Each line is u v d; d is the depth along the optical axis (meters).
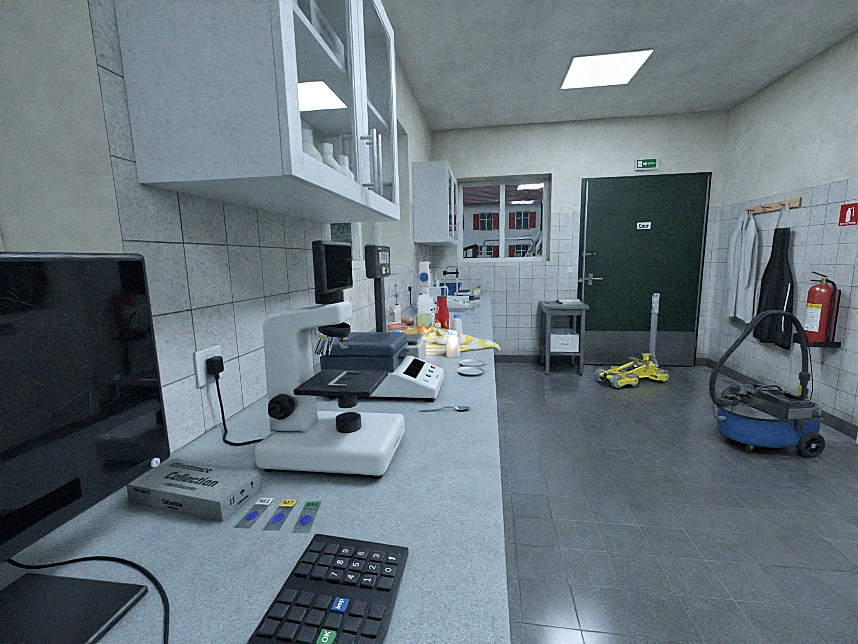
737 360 4.011
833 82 2.909
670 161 4.303
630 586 1.560
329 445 0.738
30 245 0.761
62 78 0.698
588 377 4.245
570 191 4.496
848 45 2.791
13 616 0.447
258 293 1.164
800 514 1.967
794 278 3.269
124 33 0.720
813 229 3.081
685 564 1.665
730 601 1.485
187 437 0.890
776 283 3.421
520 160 4.521
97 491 0.502
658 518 1.957
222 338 1.007
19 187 0.744
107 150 0.707
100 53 0.691
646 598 1.504
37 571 0.527
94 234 0.737
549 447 2.706
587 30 2.639
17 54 0.703
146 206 0.783
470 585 0.488
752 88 3.636
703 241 4.326
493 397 1.143
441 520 0.610
